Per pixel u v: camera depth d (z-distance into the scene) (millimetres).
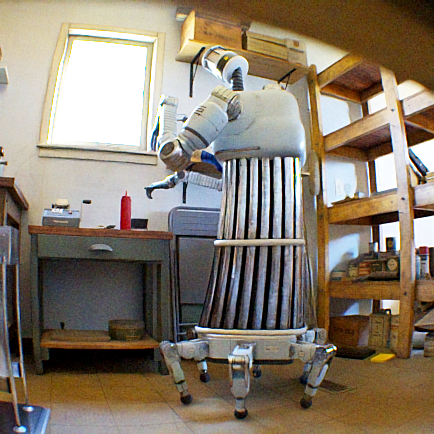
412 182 3213
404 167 1936
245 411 1187
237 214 1452
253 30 2746
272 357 1327
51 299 2013
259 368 1733
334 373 1715
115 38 2379
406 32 116
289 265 1395
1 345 933
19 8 2080
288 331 1357
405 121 2043
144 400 1376
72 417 1101
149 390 1514
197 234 2284
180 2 111
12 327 1782
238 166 1499
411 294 1837
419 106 1848
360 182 2942
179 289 2157
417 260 1973
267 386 1584
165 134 1438
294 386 1560
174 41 2484
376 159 2903
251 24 141
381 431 939
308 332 1574
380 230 2826
